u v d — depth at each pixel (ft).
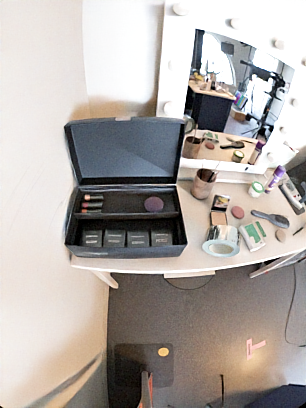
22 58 0.550
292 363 1.213
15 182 0.790
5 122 0.618
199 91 1.520
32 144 0.938
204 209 2.007
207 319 2.878
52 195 1.291
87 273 2.125
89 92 1.839
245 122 1.764
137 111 2.088
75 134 1.444
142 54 1.485
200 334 2.629
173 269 1.502
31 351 0.517
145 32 1.253
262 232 1.689
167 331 2.715
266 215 1.898
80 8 0.842
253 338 2.328
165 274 3.621
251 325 2.602
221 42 1.043
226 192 2.221
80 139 1.489
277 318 2.556
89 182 1.757
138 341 2.526
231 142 2.024
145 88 1.849
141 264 1.524
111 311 2.973
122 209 1.696
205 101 1.608
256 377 1.378
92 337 1.823
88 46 1.332
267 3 0.548
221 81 1.397
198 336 2.597
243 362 1.883
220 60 1.208
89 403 0.666
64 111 1.344
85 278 2.017
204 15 0.828
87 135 1.469
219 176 2.341
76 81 1.448
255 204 2.097
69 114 1.465
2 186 0.669
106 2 0.867
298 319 2.302
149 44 1.382
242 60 1.157
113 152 1.630
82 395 0.694
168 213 1.589
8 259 0.665
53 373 0.572
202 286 3.429
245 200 2.139
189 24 0.936
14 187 0.782
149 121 1.302
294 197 2.078
